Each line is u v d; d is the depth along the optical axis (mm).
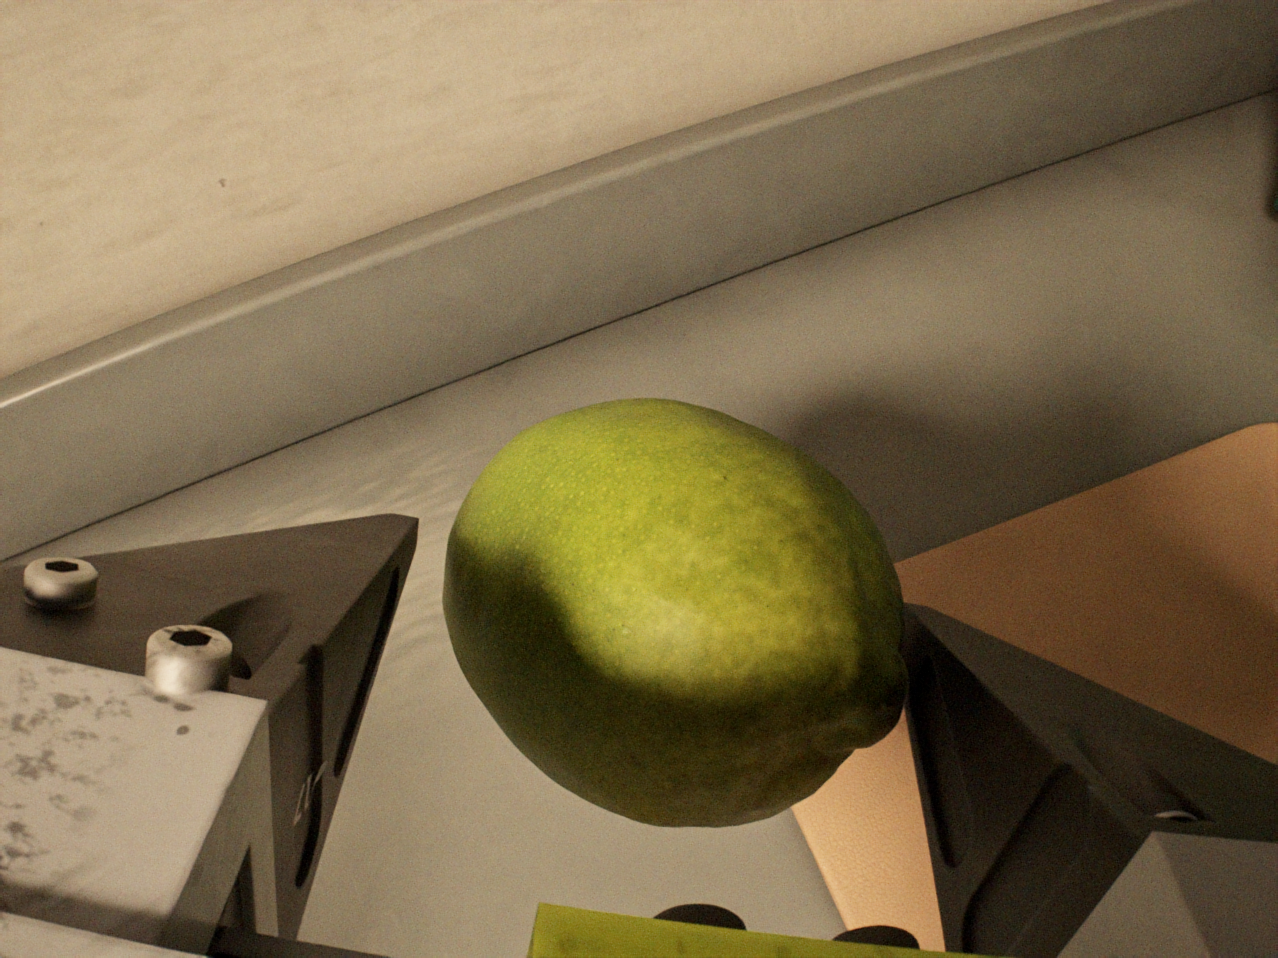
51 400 283
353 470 323
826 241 365
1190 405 296
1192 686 234
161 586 88
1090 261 345
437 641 276
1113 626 248
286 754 76
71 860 54
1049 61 344
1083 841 83
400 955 221
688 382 329
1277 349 307
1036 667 117
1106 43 348
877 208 363
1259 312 318
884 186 356
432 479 316
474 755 252
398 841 239
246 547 105
